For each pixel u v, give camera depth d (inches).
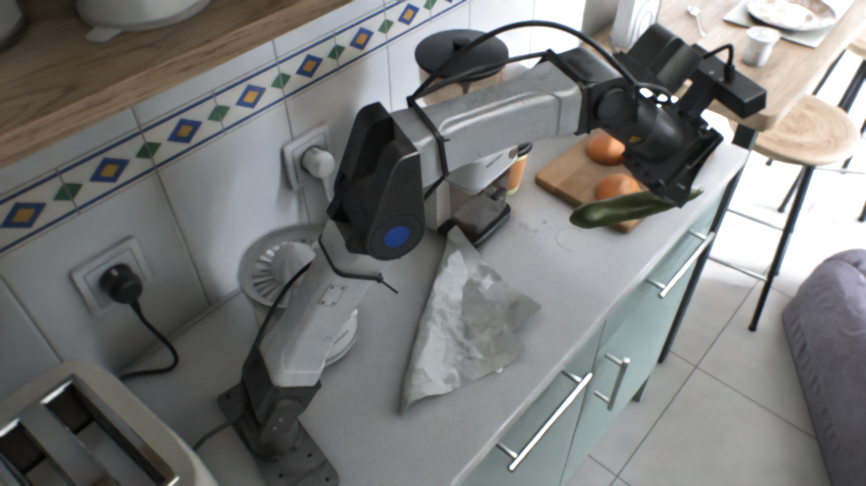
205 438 29.87
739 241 91.88
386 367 36.24
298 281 32.97
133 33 17.34
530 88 25.19
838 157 64.45
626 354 53.95
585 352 42.50
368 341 37.48
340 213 26.26
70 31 17.45
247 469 32.18
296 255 32.74
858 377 64.25
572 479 68.04
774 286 86.05
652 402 74.24
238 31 17.43
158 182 32.30
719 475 68.17
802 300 74.96
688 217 44.38
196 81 31.24
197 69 17.04
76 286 31.42
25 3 18.64
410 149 22.76
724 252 90.43
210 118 32.81
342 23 36.54
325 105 38.57
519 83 25.46
